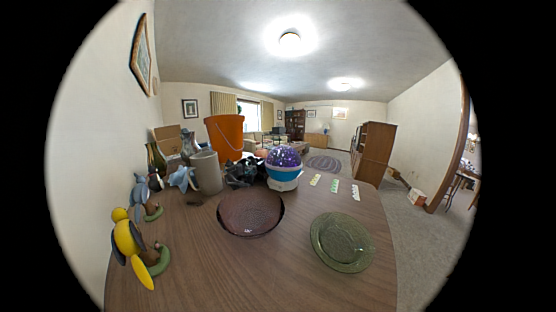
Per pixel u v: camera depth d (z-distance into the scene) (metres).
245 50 1.097
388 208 0.748
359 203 0.208
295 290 0.074
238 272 0.102
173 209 0.211
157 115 1.087
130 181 0.244
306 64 1.439
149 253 0.073
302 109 4.344
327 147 4.354
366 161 1.164
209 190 0.275
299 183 0.343
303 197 0.270
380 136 0.912
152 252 0.079
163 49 0.564
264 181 0.367
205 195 0.285
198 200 0.260
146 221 0.147
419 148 0.695
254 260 0.121
